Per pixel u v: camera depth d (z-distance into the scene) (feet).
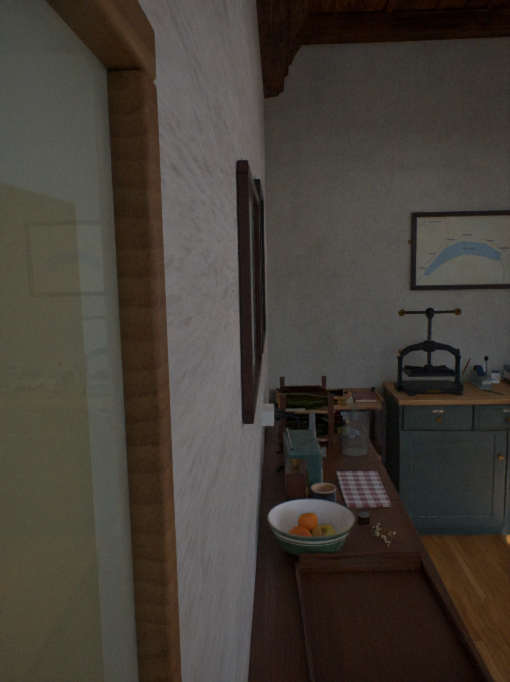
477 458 11.248
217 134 2.327
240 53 3.984
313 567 5.014
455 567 10.426
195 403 1.609
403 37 10.962
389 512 6.230
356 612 4.438
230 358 2.792
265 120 12.150
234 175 3.240
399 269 12.477
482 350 12.654
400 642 4.082
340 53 11.910
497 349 12.639
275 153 12.236
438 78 11.907
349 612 4.440
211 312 2.026
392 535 5.712
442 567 10.435
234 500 2.906
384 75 11.938
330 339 12.745
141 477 0.805
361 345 12.738
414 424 11.190
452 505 11.400
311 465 6.595
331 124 12.112
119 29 0.618
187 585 1.427
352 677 3.750
